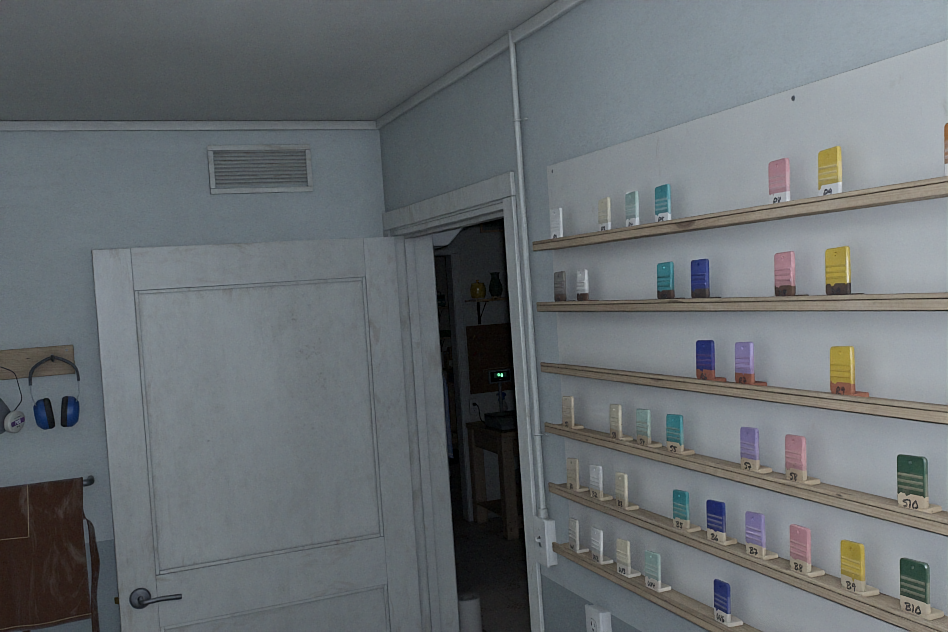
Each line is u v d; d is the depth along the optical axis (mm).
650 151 1826
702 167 1679
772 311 1536
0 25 2040
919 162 1249
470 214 2722
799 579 1445
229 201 3278
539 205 2312
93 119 3097
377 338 3340
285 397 3226
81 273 3112
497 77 2483
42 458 3073
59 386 3090
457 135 2769
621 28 1916
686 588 1822
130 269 3025
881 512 1283
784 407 1527
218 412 3141
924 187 1179
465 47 2488
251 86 2773
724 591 1650
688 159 1715
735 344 1575
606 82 1984
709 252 1678
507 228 2462
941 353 1239
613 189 1962
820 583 1402
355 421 3320
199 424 3118
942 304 1167
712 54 1654
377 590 3351
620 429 1935
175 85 2697
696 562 1785
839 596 1368
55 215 3084
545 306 2169
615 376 1904
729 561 1691
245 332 3175
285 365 3226
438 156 2925
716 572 1729
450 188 2852
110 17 2034
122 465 3016
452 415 11730
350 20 2173
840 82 1366
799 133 1450
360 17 2155
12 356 3022
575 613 2295
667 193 1722
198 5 1991
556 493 2188
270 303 3207
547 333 2323
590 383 2112
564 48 2140
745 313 1599
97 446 3131
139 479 3036
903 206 1279
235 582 3152
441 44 2441
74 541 3021
